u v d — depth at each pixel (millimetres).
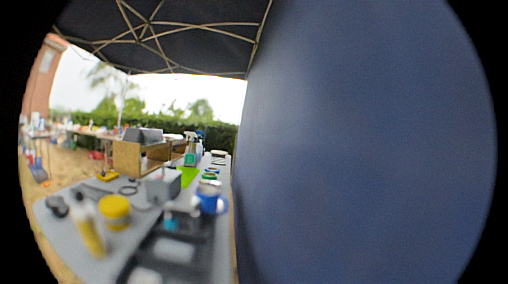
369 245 72
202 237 270
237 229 1012
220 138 3076
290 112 283
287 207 237
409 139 58
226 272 209
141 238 188
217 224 380
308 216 171
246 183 797
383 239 62
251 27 1279
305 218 177
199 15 1333
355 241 88
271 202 323
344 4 96
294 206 214
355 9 82
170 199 408
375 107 90
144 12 908
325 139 162
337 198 127
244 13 1086
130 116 2460
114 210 195
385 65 71
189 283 153
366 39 84
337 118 142
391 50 60
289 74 308
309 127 203
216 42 1908
